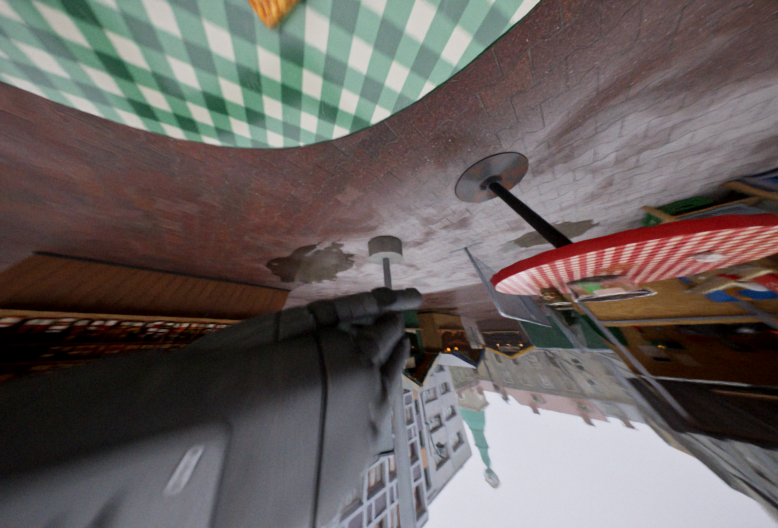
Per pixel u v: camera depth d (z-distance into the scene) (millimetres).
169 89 153
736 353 2426
